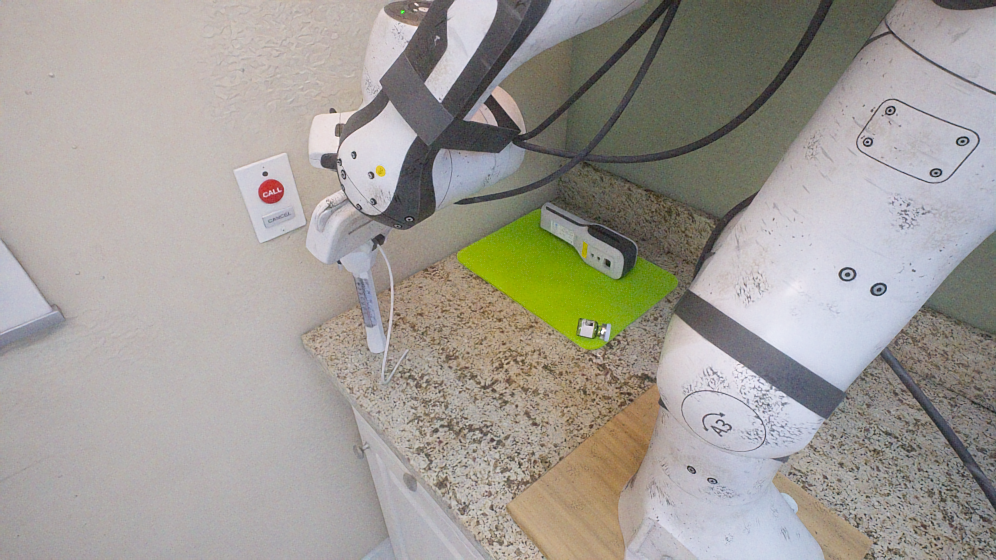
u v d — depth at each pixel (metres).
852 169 0.282
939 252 0.282
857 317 0.301
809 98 0.756
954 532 0.613
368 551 1.348
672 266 0.997
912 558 0.592
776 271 0.314
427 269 1.005
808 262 0.304
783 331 0.307
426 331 0.877
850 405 0.748
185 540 0.919
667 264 1.002
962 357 0.735
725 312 0.326
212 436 0.858
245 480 0.951
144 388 0.743
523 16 0.306
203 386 0.805
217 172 0.678
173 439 0.812
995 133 0.240
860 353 0.310
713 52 0.827
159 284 0.692
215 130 0.654
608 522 0.613
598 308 0.906
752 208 0.341
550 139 1.103
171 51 0.588
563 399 0.765
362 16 0.715
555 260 1.012
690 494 0.491
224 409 0.850
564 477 0.657
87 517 0.774
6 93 0.515
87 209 0.601
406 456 0.701
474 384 0.789
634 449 0.685
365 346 0.854
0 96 0.513
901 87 0.258
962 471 0.670
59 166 0.567
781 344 0.306
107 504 0.786
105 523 0.798
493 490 0.660
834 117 0.293
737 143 0.861
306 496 1.085
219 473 0.903
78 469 0.732
